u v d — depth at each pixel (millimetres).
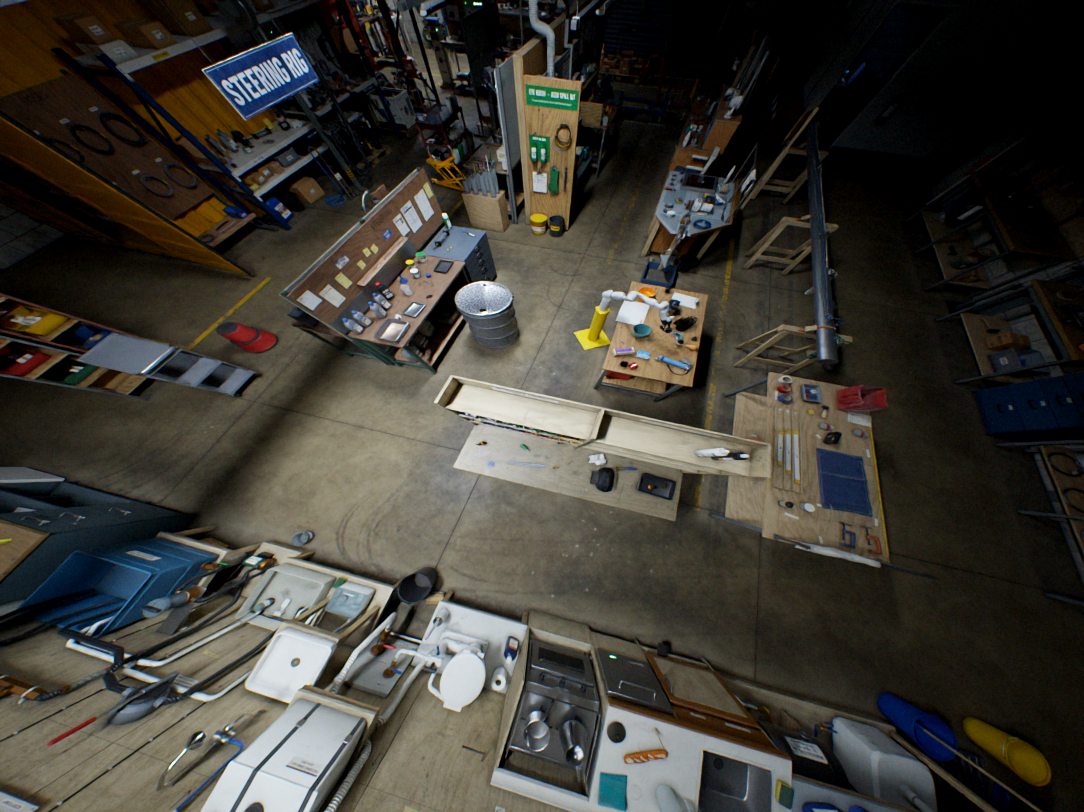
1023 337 3378
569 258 4444
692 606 2503
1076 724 2216
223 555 2264
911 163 5909
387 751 1492
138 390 3316
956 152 5247
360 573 2565
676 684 1903
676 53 7393
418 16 7868
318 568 2334
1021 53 4412
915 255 4630
